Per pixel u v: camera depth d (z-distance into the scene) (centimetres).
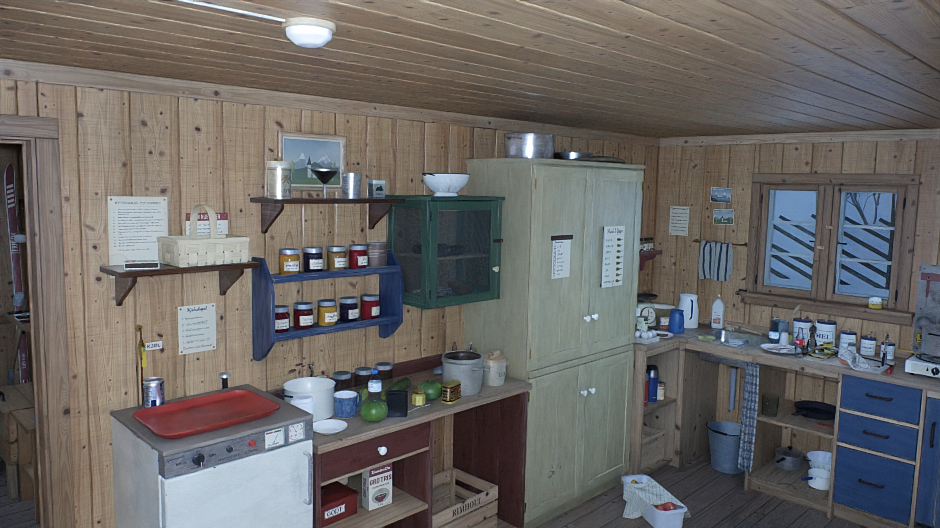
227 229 276.6
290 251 284.1
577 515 382.8
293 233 298.2
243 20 159.5
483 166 359.1
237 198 278.6
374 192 311.8
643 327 448.6
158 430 223.3
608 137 455.6
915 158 391.0
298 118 295.2
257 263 263.6
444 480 362.1
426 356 360.2
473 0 137.7
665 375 453.9
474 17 152.0
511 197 346.4
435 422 369.2
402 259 340.7
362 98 304.9
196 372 273.0
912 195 391.1
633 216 402.1
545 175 340.5
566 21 153.6
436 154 352.4
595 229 374.9
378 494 293.8
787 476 416.6
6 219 483.5
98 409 248.3
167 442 213.9
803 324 427.0
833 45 172.2
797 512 391.3
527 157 354.3
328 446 255.9
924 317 387.7
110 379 250.3
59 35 180.2
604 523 374.3
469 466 370.7
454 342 355.2
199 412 241.4
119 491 239.6
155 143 254.0
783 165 443.3
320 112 302.2
